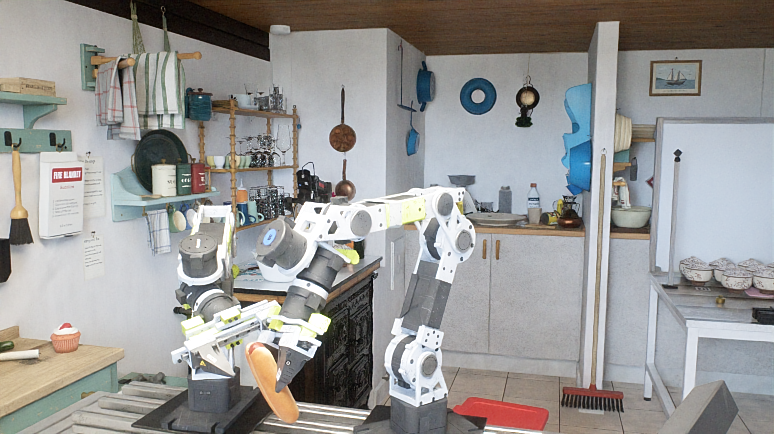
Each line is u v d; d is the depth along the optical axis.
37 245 1.944
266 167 3.066
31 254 1.922
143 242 2.457
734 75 3.870
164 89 1.998
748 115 3.874
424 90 4.057
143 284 2.465
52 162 1.914
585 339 3.291
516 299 3.756
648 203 4.074
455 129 4.331
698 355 3.534
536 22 3.144
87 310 2.167
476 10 2.883
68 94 2.047
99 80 2.020
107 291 2.263
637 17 2.991
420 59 4.161
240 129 3.180
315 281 0.967
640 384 3.717
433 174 4.404
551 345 3.733
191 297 1.057
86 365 1.633
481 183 4.328
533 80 4.170
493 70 4.226
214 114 2.911
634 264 3.568
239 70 3.148
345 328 2.765
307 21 3.168
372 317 3.275
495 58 4.215
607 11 2.872
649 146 4.035
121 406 1.320
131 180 2.350
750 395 3.549
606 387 3.669
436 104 4.346
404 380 1.121
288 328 0.916
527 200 4.182
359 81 3.390
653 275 3.315
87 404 1.409
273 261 0.931
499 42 3.755
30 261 1.919
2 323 1.825
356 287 2.999
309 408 1.303
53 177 1.909
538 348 3.754
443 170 4.384
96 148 2.184
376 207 1.019
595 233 3.221
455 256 1.148
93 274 2.179
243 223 2.882
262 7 2.852
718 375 3.612
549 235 3.649
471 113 4.287
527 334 3.761
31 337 1.932
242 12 2.964
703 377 3.633
